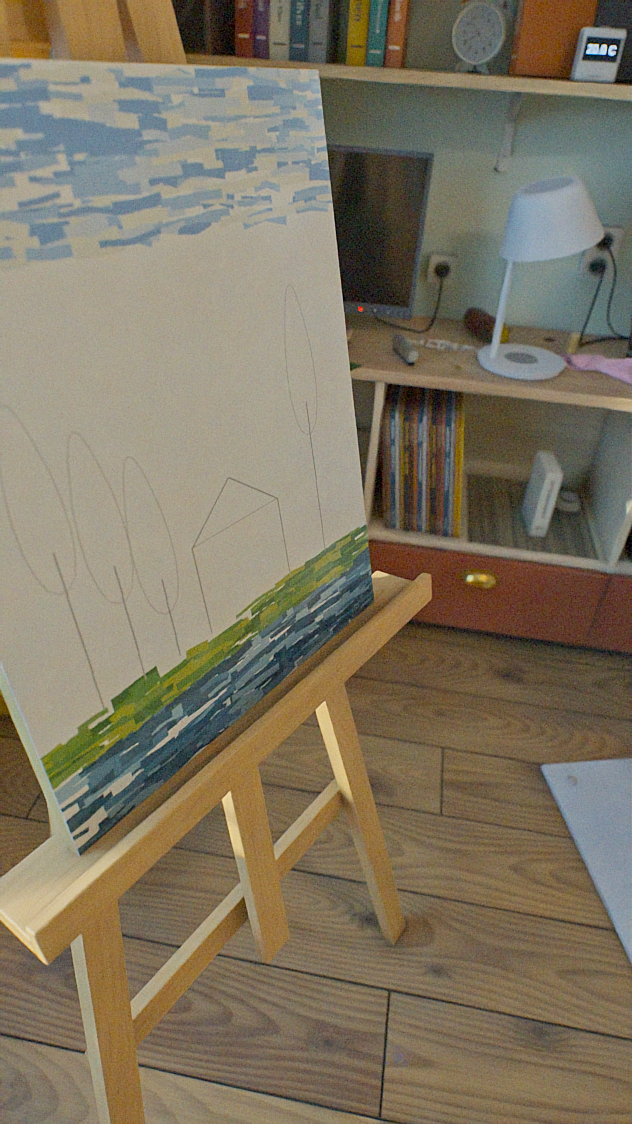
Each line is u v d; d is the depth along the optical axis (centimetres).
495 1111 106.6
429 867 138.0
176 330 50.4
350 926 127.9
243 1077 108.3
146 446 50.3
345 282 159.4
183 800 54.8
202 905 129.5
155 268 48.0
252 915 83.3
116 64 42.9
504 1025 116.1
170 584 54.7
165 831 53.9
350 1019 115.6
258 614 63.7
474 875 137.2
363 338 165.2
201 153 49.1
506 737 165.6
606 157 157.8
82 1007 67.9
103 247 44.6
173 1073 108.5
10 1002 114.8
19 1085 105.9
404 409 160.6
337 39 147.8
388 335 168.0
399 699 173.4
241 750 59.2
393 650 187.6
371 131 162.4
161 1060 109.5
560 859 141.0
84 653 49.6
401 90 157.0
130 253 46.2
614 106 152.3
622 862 139.8
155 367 49.6
